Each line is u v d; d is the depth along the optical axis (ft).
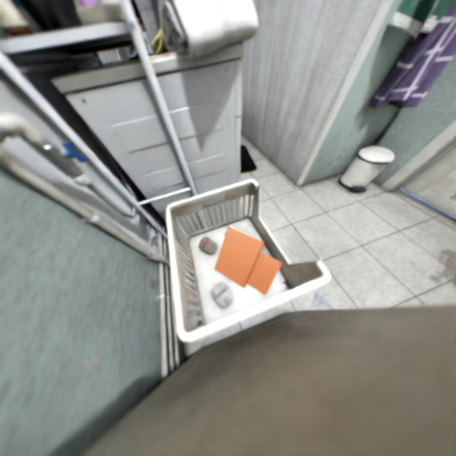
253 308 0.883
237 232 1.602
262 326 1.762
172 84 1.108
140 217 2.099
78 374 0.780
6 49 0.763
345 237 2.879
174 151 1.508
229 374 0.700
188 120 1.325
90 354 0.869
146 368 1.276
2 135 0.680
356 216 3.148
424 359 0.332
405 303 2.137
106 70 0.952
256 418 0.358
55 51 1.357
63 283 0.848
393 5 1.644
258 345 1.001
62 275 0.857
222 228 2.273
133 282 1.476
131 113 1.164
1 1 0.723
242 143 5.882
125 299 1.292
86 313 0.922
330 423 0.273
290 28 2.784
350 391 0.326
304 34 2.567
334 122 2.651
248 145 5.717
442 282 2.241
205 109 1.300
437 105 2.478
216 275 1.831
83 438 0.717
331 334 0.685
